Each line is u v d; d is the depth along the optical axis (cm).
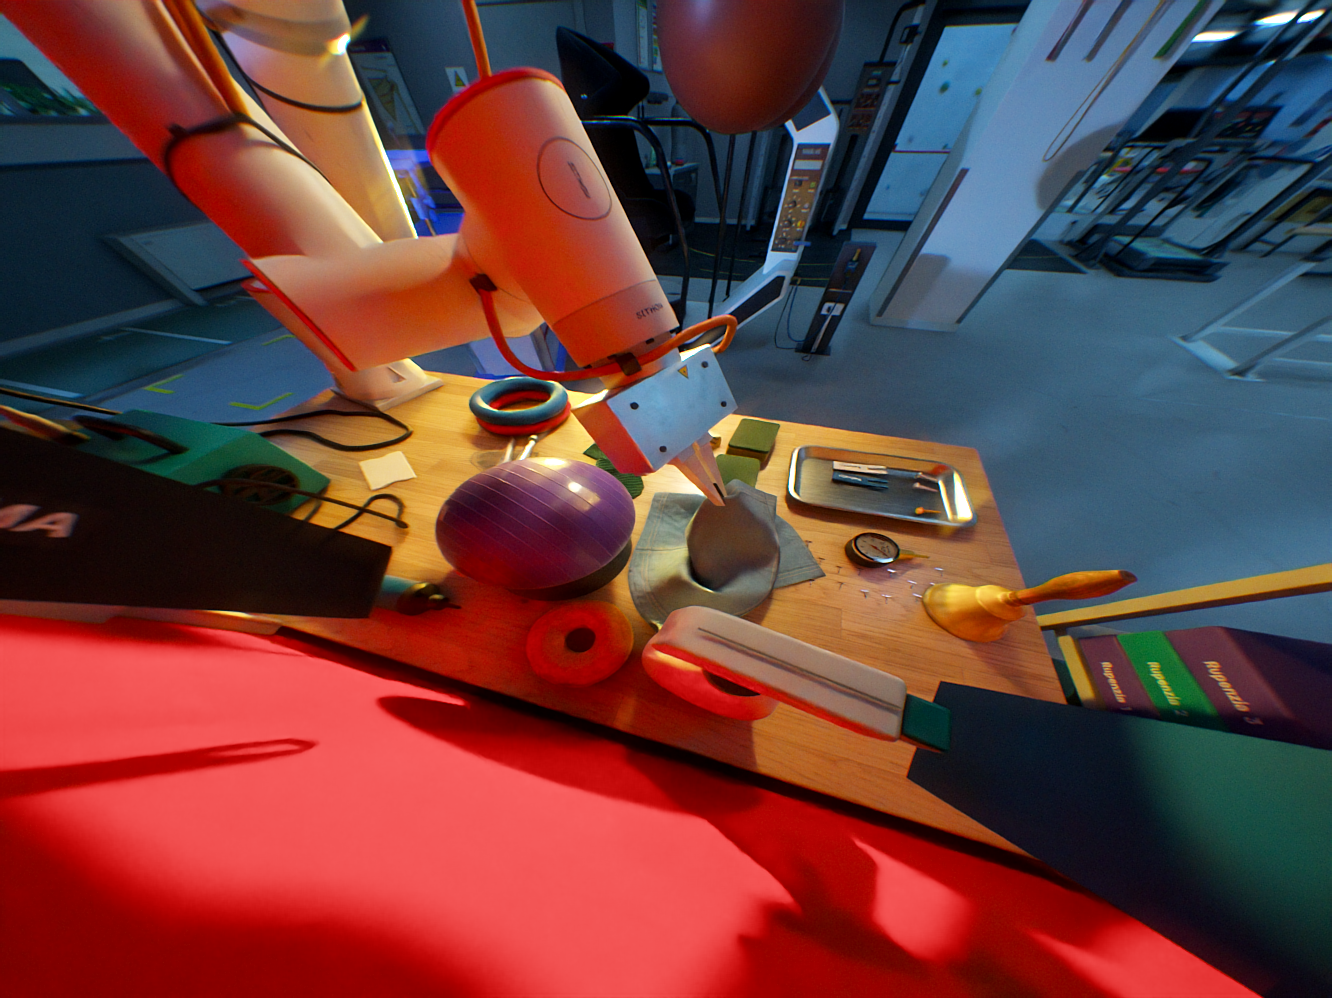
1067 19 162.1
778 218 190.6
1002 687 33.2
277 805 9.7
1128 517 154.6
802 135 161.5
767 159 490.9
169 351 265.4
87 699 12.6
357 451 57.0
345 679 26.4
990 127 194.5
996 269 248.2
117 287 297.8
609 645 32.6
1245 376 236.7
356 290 20.6
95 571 9.9
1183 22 154.9
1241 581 49.6
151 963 5.3
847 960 10.0
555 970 7.1
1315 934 5.4
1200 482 169.6
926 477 51.3
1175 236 483.1
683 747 30.1
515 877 9.5
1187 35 158.5
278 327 296.2
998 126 193.6
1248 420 204.6
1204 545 144.4
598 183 17.5
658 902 10.2
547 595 38.1
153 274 305.7
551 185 16.5
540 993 6.5
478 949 7.0
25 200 252.6
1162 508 158.2
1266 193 433.0
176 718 13.1
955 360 256.0
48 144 253.6
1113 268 403.8
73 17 17.1
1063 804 9.1
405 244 22.0
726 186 174.9
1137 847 7.5
